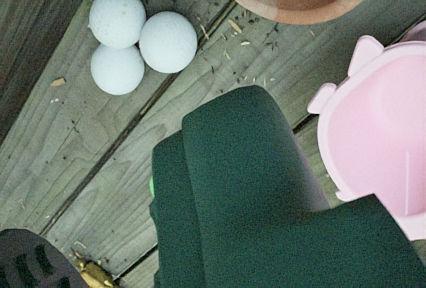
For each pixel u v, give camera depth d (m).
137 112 0.626
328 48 0.485
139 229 0.727
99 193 0.726
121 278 0.807
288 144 0.052
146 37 0.509
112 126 0.652
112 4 0.516
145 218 0.711
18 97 0.956
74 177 0.731
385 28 0.455
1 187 0.818
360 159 0.472
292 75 0.514
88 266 0.800
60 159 0.725
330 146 0.453
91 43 0.601
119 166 0.682
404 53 0.385
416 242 0.548
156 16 0.512
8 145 0.759
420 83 0.453
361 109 0.470
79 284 0.073
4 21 0.655
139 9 0.525
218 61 0.542
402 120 0.476
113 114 0.641
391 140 0.482
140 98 0.610
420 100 0.460
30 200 0.803
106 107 0.640
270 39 0.505
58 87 0.658
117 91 0.560
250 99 0.056
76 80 0.639
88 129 0.672
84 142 0.688
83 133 0.680
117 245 0.766
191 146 0.053
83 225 0.777
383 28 0.455
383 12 0.449
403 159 0.475
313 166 0.556
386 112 0.479
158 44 0.504
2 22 0.653
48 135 0.711
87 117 0.662
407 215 0.453
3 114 0.967
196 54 0.550
